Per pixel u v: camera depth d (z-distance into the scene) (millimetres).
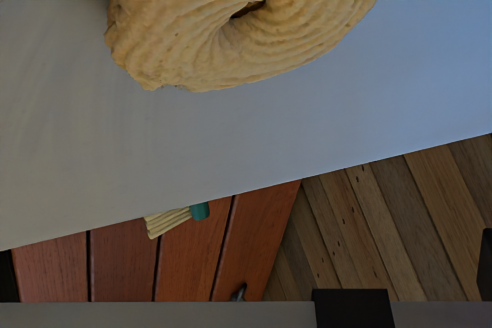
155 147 300
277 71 251
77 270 1504
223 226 1532
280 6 234
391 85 313
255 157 325
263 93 293
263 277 1767
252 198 1480
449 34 297
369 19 277
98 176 304
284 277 1817
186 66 235
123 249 1492
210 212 1476
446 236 1151
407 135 346
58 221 321
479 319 99
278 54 244
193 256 1594
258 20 238
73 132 279
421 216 1201
